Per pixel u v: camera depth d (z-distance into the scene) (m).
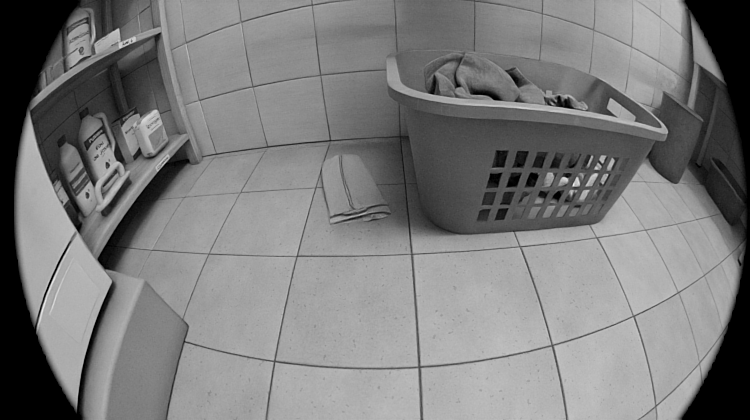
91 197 0.457
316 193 0.637
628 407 0.199
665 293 0.326
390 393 0.311
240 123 0.776
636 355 0.263
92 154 0.450
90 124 0.421
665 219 0.478
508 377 0.307
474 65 0.446
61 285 0.145
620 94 0.444
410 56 0.576
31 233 0.096
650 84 0.584
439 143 0.377
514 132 0.342
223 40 0.598
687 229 0.431
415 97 0.323
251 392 0.305
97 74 0.476
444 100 0.308
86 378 0.136
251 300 0.427
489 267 0.455
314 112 0.766
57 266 0.146
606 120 0.290
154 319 0.291
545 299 0.392
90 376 0.143
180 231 0.564
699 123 0.395
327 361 0.350
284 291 0.442
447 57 0.459
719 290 0.240
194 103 0.716
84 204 0.429
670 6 0.308
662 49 0.467
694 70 0.398
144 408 0.197
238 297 0.431
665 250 0.405
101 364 0.167
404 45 0.641
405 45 0.641
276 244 0.524
